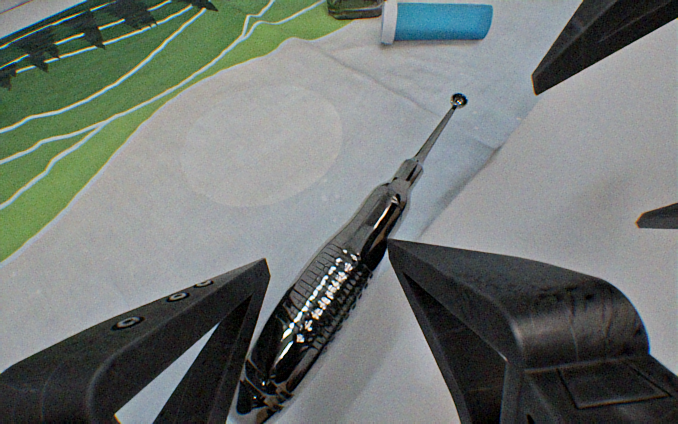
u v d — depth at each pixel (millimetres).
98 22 368
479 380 71
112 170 242
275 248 197
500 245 187
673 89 243
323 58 280
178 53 321
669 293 166
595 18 75
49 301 190
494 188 209
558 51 82
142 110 277
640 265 175
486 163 220
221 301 84
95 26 363
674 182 201
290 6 354
